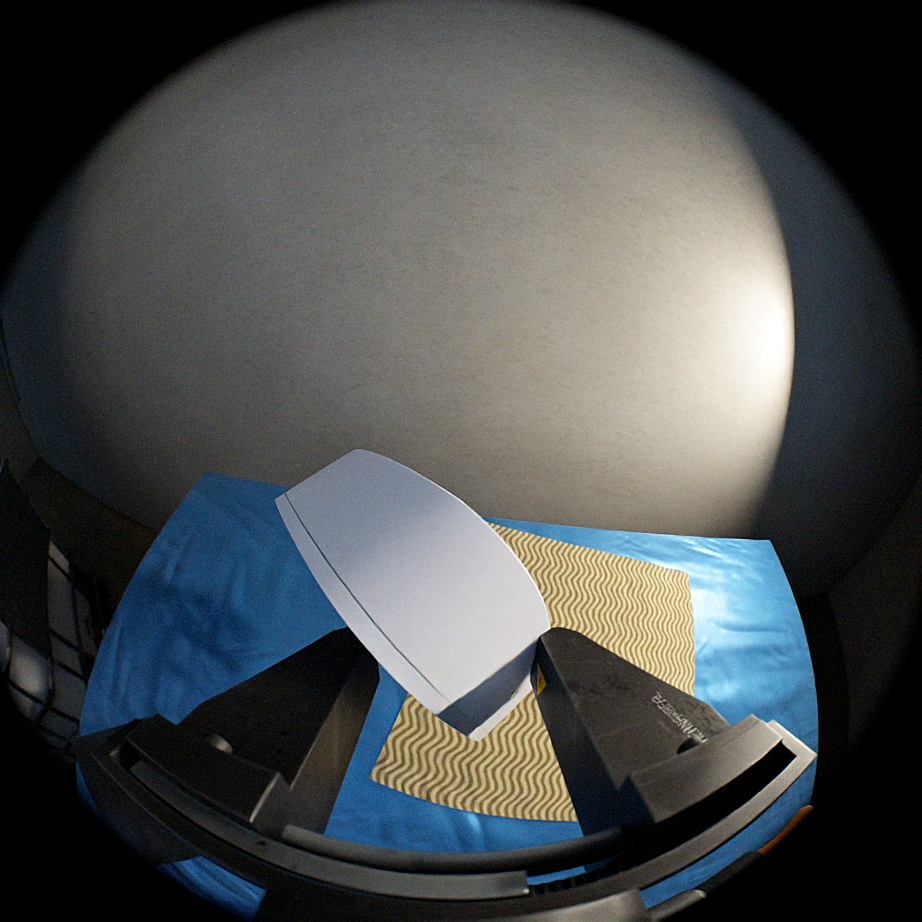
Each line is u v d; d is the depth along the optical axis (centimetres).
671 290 28.5
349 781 16.6
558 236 27.7
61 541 85.8
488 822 14.2
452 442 51.7
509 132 18.6
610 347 36.4
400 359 42.4
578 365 39.2
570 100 13.1
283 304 37.0
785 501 47.7
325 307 37.4
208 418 54.4
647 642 27.7
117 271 26.5
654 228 23.4
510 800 15.9
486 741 20.8
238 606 28.2
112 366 44.5
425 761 19.1
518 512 61.7
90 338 37.1
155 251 26.6
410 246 30.9
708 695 20.9
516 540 38.8
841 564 67.0
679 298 28.9
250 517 38.1
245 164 19.8
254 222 27.3
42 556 34.3
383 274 33.8
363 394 47.2
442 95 15.0
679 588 32.9
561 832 12.4
